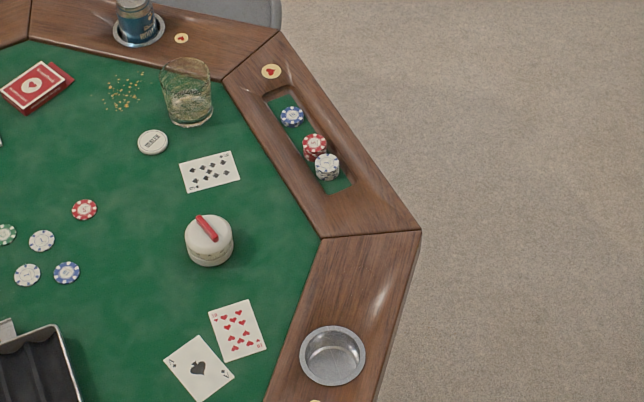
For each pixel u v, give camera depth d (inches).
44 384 55.02
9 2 73.58
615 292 93.55
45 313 58.43
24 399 54.77
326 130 66.06
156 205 63.01
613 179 101.44
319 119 66.63
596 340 90.58
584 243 96.84
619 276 94.59
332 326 57.28
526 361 89.38
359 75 110.23
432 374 88.69
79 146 65.91
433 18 115.48
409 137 104.91
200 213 62.62
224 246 59.19
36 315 58.35
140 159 65.22
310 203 62.53
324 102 67.53
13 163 65.10
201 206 62.94
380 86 109.24
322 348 58.45
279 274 59.91
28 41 71.72
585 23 114.82
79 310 58.53
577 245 96.71
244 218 62.36
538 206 99.50
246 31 71.61
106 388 55.56
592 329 91.25
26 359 55.95
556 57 111.65
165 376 55.97
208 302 58.79
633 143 104.22
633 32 113.90
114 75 69.68
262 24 75.97
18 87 68.06
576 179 101.47
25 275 59.84
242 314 58.26
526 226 98.08
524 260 95.73
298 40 113.52
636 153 103.42
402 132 105.32
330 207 62.33
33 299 59.00
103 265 60.38
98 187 63.88
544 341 90.56
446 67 110.86
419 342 90.58
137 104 68.07
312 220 61.80
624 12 115.85
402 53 112.19
